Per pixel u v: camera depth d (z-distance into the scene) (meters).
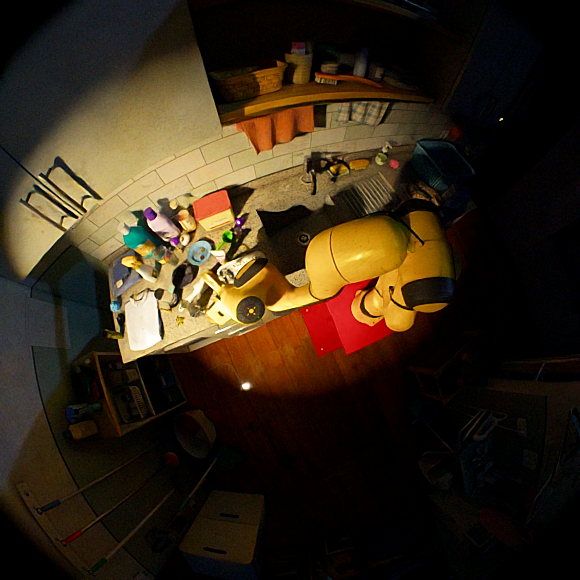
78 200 0.307
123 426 0.859
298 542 1.057
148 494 0.709
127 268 0.854
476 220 1.975
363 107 0.609
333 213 1.121
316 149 0.892
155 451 1.076
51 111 0.097
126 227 0.680
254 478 1.340
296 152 0.870
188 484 1.120
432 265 0.271
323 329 1.678
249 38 0.299
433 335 1.637
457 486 0.989
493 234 1.924
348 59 0.435
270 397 1.555
